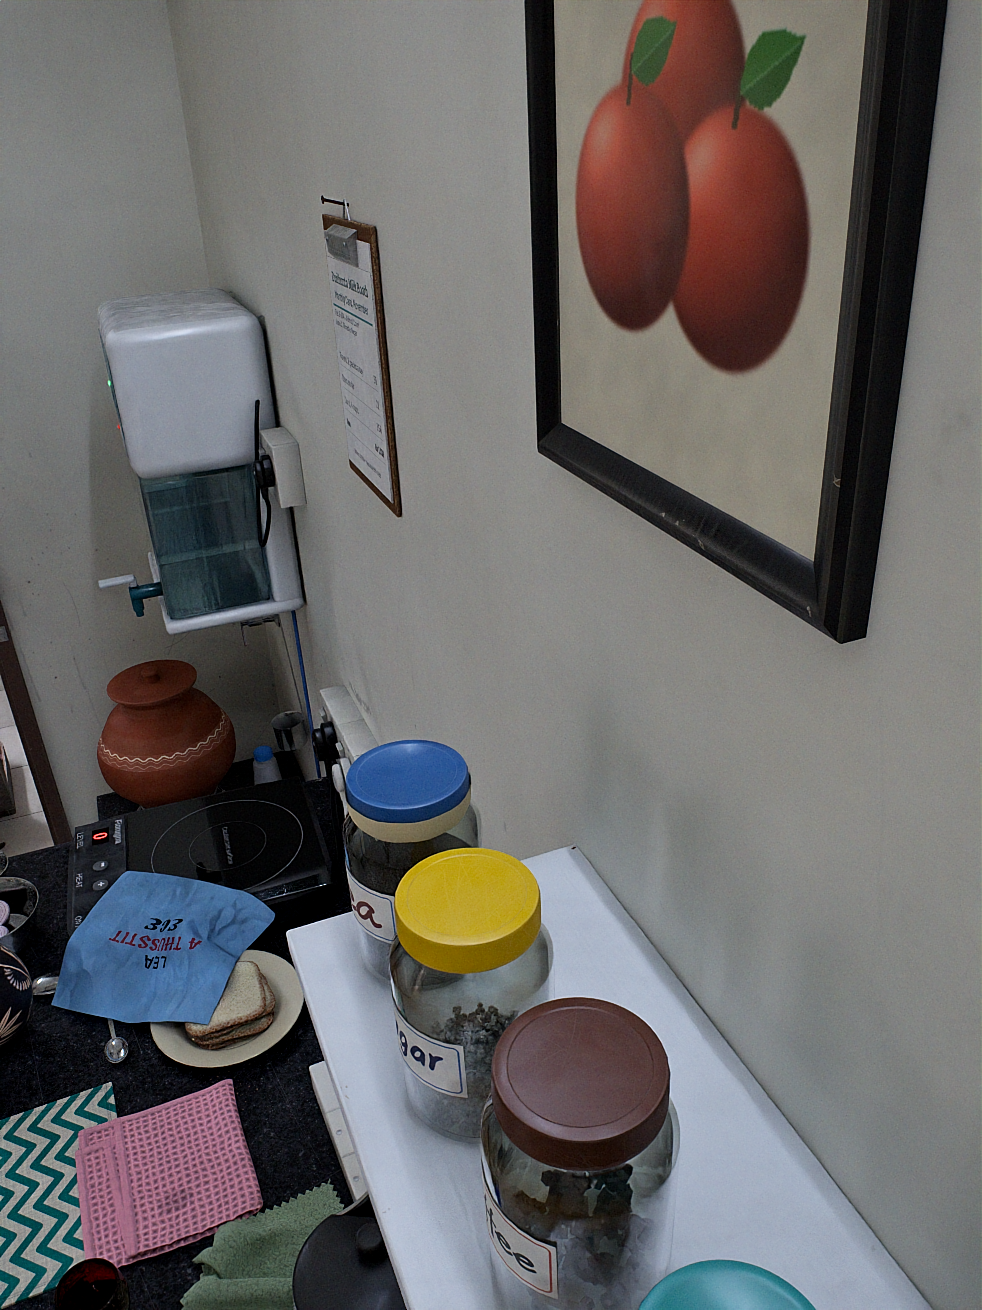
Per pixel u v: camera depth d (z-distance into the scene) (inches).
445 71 23.80
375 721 49.46
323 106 34.49
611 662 22.37
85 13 63.31
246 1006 47.39
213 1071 46.37
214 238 66.12
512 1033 15.10
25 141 65.11
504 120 21.39
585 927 24.12
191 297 59.19
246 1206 39.71
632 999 22.09
